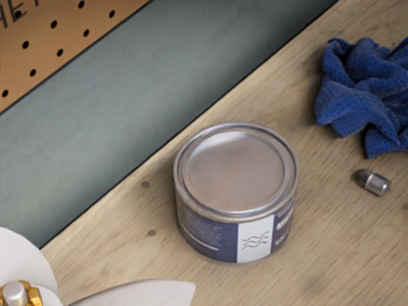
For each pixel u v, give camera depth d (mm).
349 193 742
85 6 576
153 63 718
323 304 688
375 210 731
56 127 673
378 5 858
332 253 712
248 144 694
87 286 714
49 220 748
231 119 796
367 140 742
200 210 659
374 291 691
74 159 719
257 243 686
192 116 822
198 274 712
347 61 777
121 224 744
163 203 752
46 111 651
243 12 774
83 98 676
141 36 682
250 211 655
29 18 543
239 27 785
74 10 570
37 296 392
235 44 798
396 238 715
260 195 667
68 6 563
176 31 714
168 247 728
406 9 852
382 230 720
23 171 676
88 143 719
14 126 634
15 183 678
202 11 724
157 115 773
